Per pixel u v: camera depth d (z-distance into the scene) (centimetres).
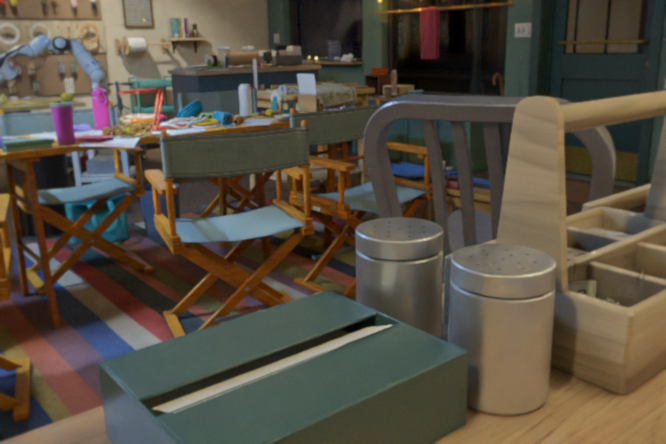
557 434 39.4
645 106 51.9
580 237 60.9
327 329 42.6
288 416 32.8
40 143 262.0
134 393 35.4
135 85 729.7
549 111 43.6
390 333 41.8
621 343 42.5
